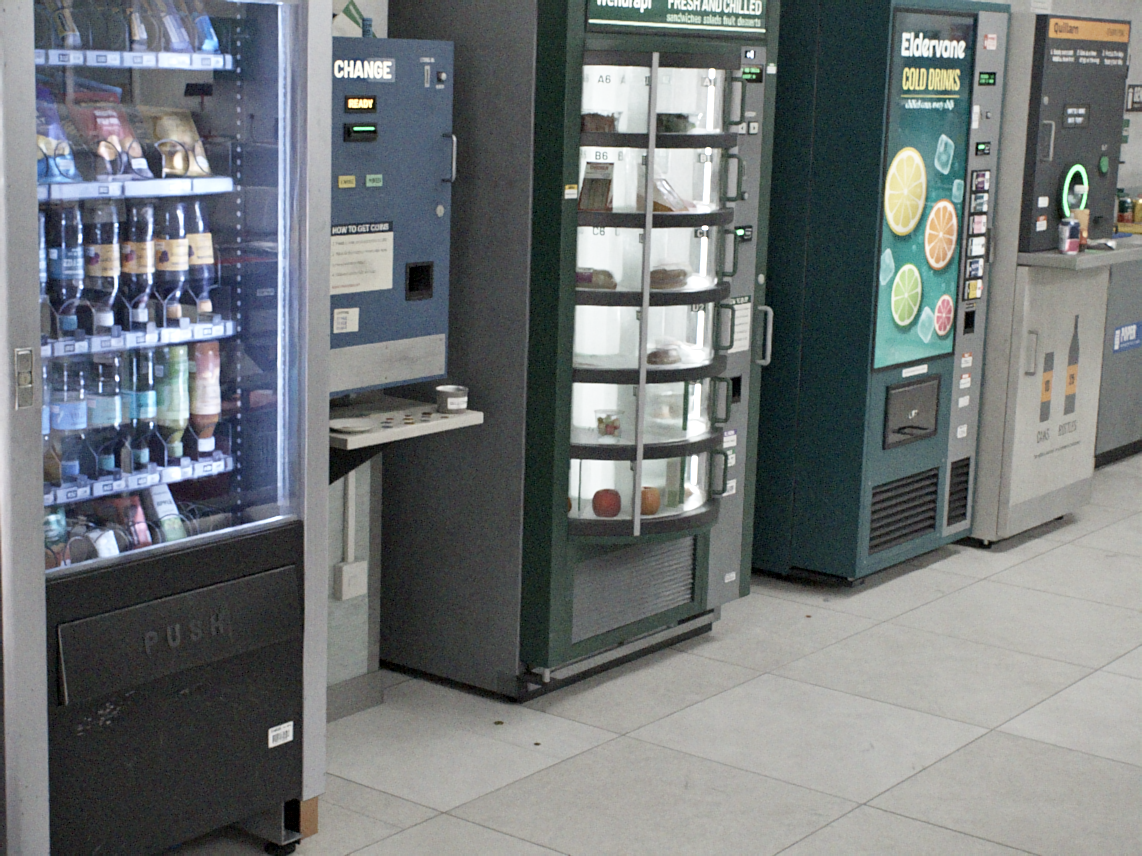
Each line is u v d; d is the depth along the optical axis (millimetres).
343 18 4282
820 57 5808
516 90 4622
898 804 4337
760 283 5336
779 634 5593
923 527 6327
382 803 4244
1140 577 6364
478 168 4724
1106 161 6785
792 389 6017
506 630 4862
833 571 6012
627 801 4301
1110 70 6723
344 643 4758
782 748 4665
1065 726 4892
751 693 5064
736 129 4918
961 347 6328
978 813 4301
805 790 4401
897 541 6172
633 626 5079
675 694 5034
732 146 4837
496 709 4874
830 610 5856
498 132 4672
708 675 5199
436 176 4398
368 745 4593
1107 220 6834
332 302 4187
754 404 5406
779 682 5162
